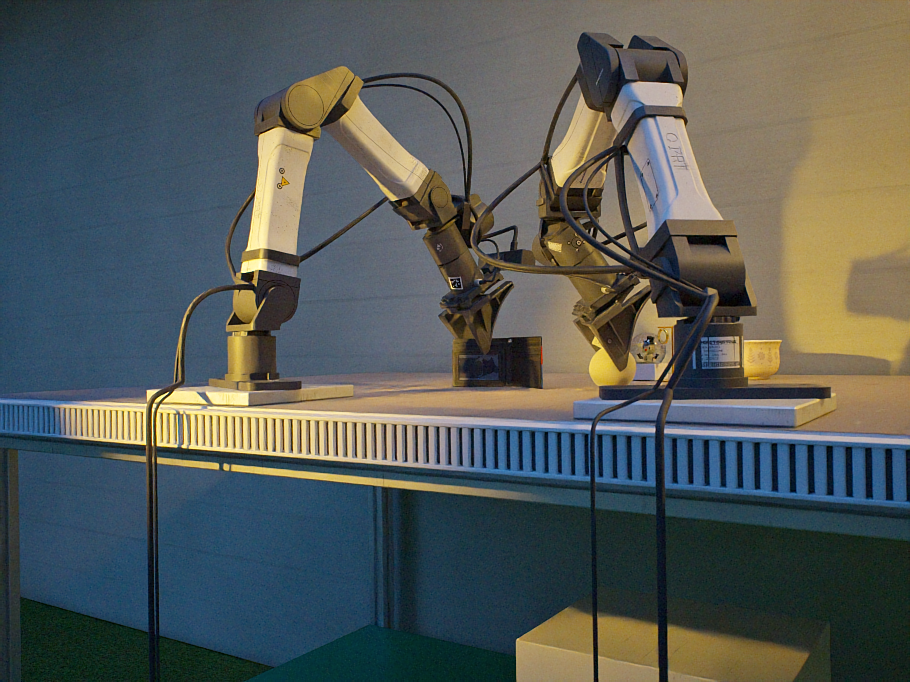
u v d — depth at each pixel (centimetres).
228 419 92.5
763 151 166.4
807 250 162.0
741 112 168.7
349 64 225.3
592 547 64.7
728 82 170.1
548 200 113.0
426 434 78.1
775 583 165.5
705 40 172.7
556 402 95.9
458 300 131.1
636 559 181.3
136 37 275.6
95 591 289.2
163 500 268.9
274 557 241.6
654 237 79.5
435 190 125.4
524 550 196.5
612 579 184.4
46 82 304.4
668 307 75.8
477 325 131.4
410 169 123.7
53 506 303.0
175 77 264.8
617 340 114.0
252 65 245.8
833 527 62.2
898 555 153.6
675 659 103.2
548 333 192.8
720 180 171.1
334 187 228.5
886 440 57.9
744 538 168.7
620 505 71.5
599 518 186.0
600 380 116.8
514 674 176.9
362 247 223.1
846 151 158.1
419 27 212.5
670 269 76.5
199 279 259.0
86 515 292.0
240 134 248.7
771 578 165.9
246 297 108.6
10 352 318.4
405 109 215.1
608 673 103.8
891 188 154.0
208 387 111.2
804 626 114.4
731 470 62.4
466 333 136.7
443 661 184.8
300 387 103.0
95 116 288.1
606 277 114.1
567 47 189.9
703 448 63.7
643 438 66.5
